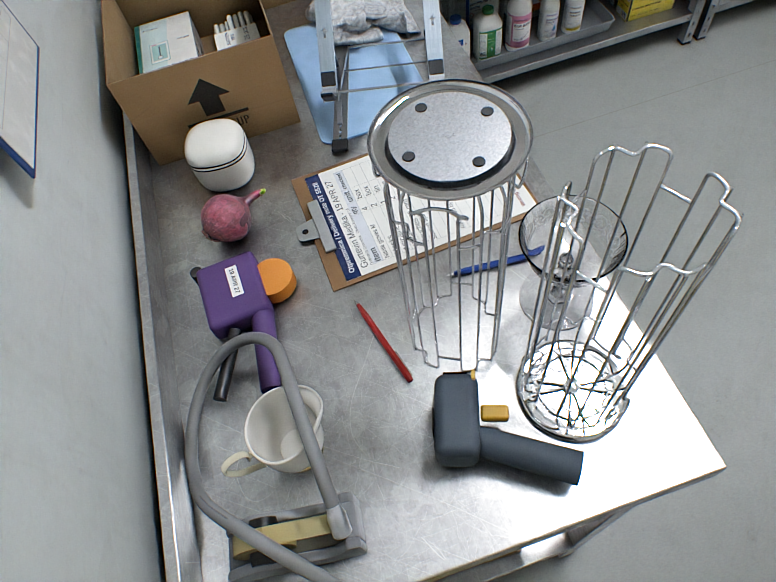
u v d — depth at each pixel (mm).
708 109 2083
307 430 580
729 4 2171
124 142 995
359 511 629
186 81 860
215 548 645
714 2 2137
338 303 792
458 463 635
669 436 651
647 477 631
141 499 632
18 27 650
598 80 2224
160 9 1074
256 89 908
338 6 1028
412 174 442
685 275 362
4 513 419
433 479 657
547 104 2189
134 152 908
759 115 2041
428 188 432
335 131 951
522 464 614
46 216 632
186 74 851
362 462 676
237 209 821
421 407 702
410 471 664
